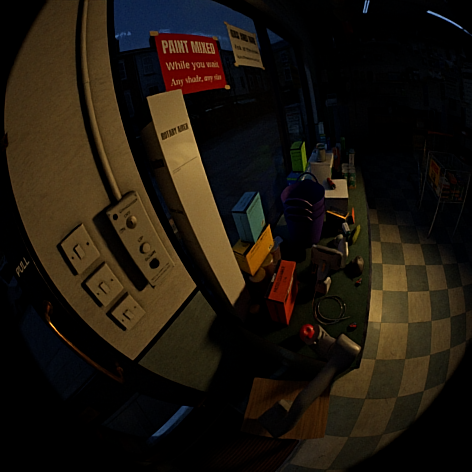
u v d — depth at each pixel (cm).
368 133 358.6
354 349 21.6
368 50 254.9
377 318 82.4
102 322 24.8
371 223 168.3
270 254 85.8
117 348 26.1
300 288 82.2
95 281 24.8
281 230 129.0
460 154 77.1
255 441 33.9
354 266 75.7
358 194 132.2
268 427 13.9
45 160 14.8
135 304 33.8
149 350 35.8
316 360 48.2
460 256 49.9
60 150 18.7
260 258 80.3
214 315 64.3
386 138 329.9
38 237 12.4
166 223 56.5
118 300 31.0
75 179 23.2
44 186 15.0
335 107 221.3
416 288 76.6
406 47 169.6
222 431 42.5
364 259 79.4
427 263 84.2
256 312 74.7
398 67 222.7
